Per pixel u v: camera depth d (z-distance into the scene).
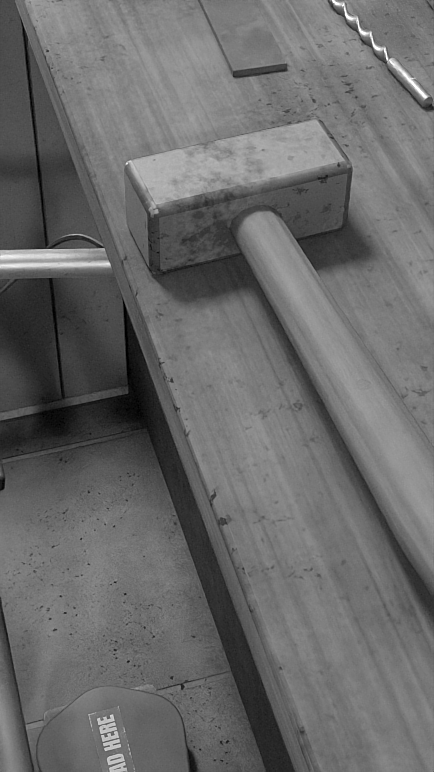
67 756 1.680
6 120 1.674
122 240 0.628
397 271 0.616
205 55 0.730
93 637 1.890
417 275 0.615
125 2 0.763
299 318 0.556
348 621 0.490
